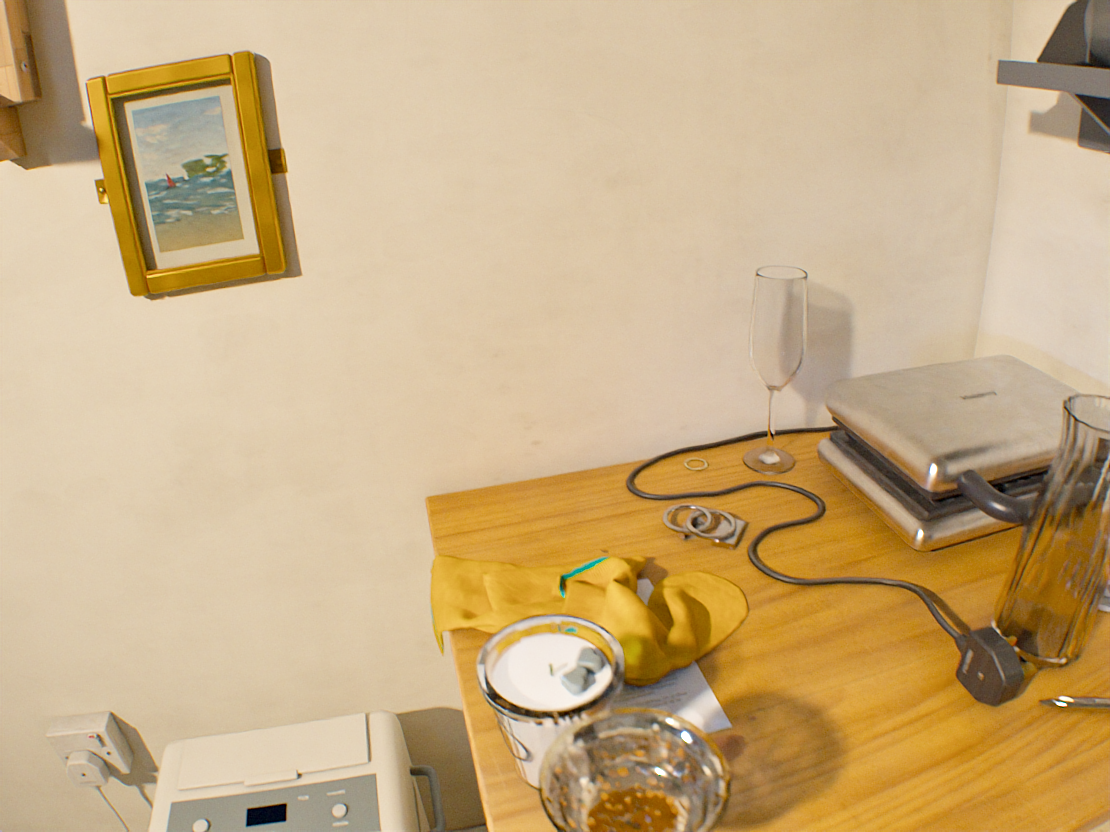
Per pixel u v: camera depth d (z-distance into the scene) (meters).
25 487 0.696
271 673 0.870
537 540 0.721
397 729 0.826
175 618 0.805
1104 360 0.713
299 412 0.740
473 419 0.790
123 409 0.691
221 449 0.735
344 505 0.797
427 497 0.801
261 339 0.699
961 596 0.602
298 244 0.670
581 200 0.718
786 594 0.627
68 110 0.565
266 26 0.581
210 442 0.729
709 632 0.590
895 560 0.655
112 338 0.660
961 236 0.840
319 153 0.640
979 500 0.583
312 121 0.626
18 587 0.739
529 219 0.714
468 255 0.715
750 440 0.889
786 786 0.454
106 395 0.681
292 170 0.640
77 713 0.829
